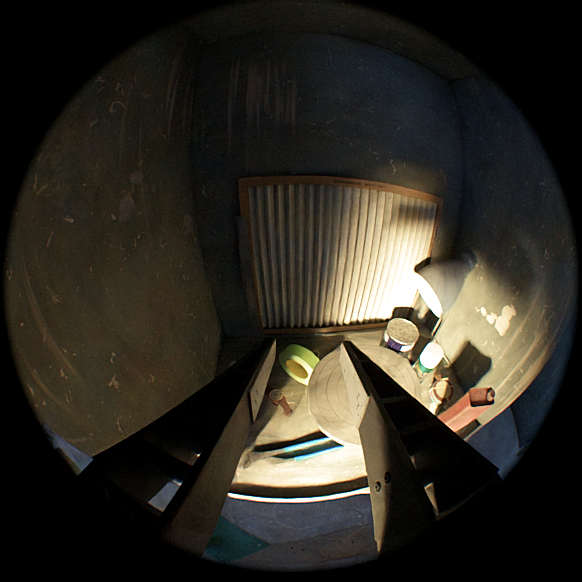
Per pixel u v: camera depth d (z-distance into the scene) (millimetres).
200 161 368
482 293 359
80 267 111
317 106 302
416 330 477
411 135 319
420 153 345
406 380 365
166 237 322
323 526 293
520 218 154
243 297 590
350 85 253
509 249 226
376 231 471
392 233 469
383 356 444
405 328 489
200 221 456
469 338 403
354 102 286
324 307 600
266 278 537
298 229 462
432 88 180
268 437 364
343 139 352
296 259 513
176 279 369
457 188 382
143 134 166
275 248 498
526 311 157
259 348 84
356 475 245
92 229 126
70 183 61
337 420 307
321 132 344
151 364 247
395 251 500
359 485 215
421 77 163
